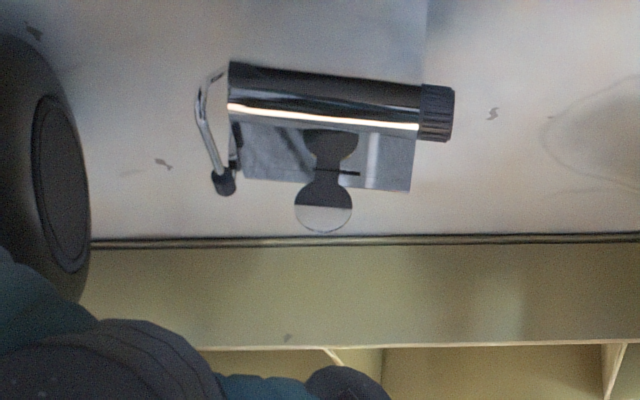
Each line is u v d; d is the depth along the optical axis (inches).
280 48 5.53
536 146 9.46
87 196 7.64
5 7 6.46
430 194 10.42
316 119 5.67
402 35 5.90
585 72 8.14
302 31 5.64
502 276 11.42
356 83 5.64
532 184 10.34
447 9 7.11
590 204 10.98
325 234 11.35
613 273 11.62
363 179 6.51
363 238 11.41
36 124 6.22
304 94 5.54
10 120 5.81
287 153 6.04
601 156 9.77
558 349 16.14
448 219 11.15
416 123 5.86
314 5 5.75
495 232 11.65
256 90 5.44
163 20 6.88
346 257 11.27
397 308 11.06
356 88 5.64
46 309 2.03
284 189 10.02
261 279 11.01
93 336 2.04
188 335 10.58
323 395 3.74
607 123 9.08
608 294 11.48
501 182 10.24
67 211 6.91
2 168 5.67
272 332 10.74
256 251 11.16
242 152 5.97
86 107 7.99
